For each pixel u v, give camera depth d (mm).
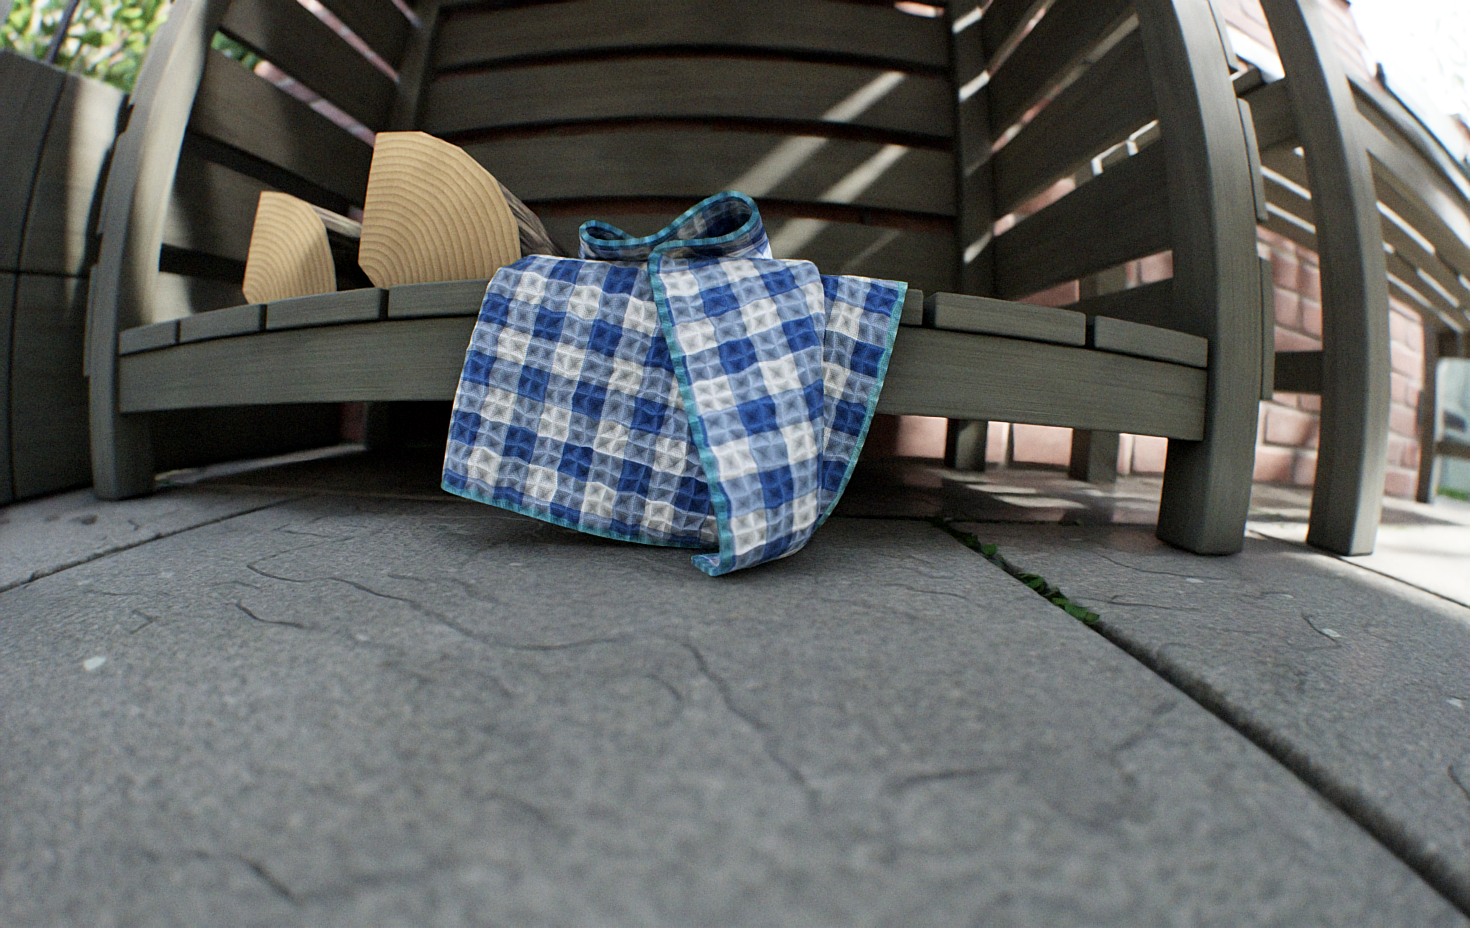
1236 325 250
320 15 636
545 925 62
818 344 233
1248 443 261
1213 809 76
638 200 712
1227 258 244
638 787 96
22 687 63
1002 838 80
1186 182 258
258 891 52
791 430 224
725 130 697
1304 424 750
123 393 264
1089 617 189
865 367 254
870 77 633
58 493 277
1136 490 588
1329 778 73
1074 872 70
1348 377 257
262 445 584
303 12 378
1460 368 710
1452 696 75
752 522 217
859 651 160
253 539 228
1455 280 364
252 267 281
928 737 114
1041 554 278
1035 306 256
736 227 267
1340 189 227
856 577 233
